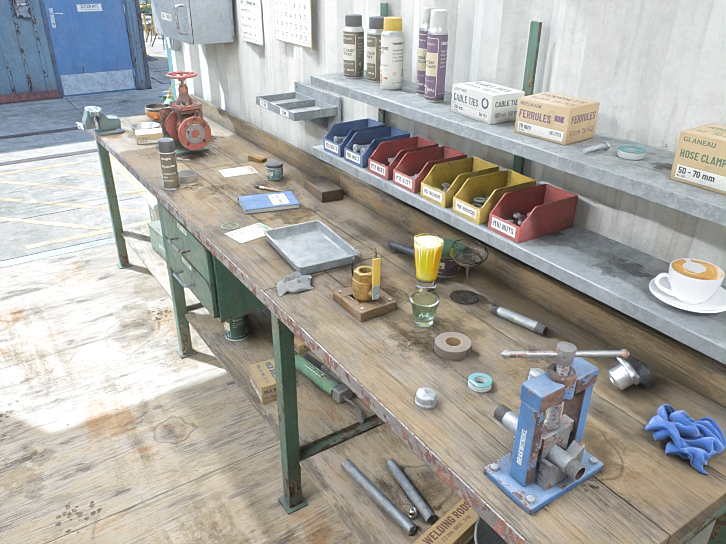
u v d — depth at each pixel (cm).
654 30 132.9
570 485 113.3
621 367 138.3
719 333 113.4
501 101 149.4
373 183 190.9
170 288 291.3
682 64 126.9
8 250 408.0
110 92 846.9
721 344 110.3
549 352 105.1
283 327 187.4
